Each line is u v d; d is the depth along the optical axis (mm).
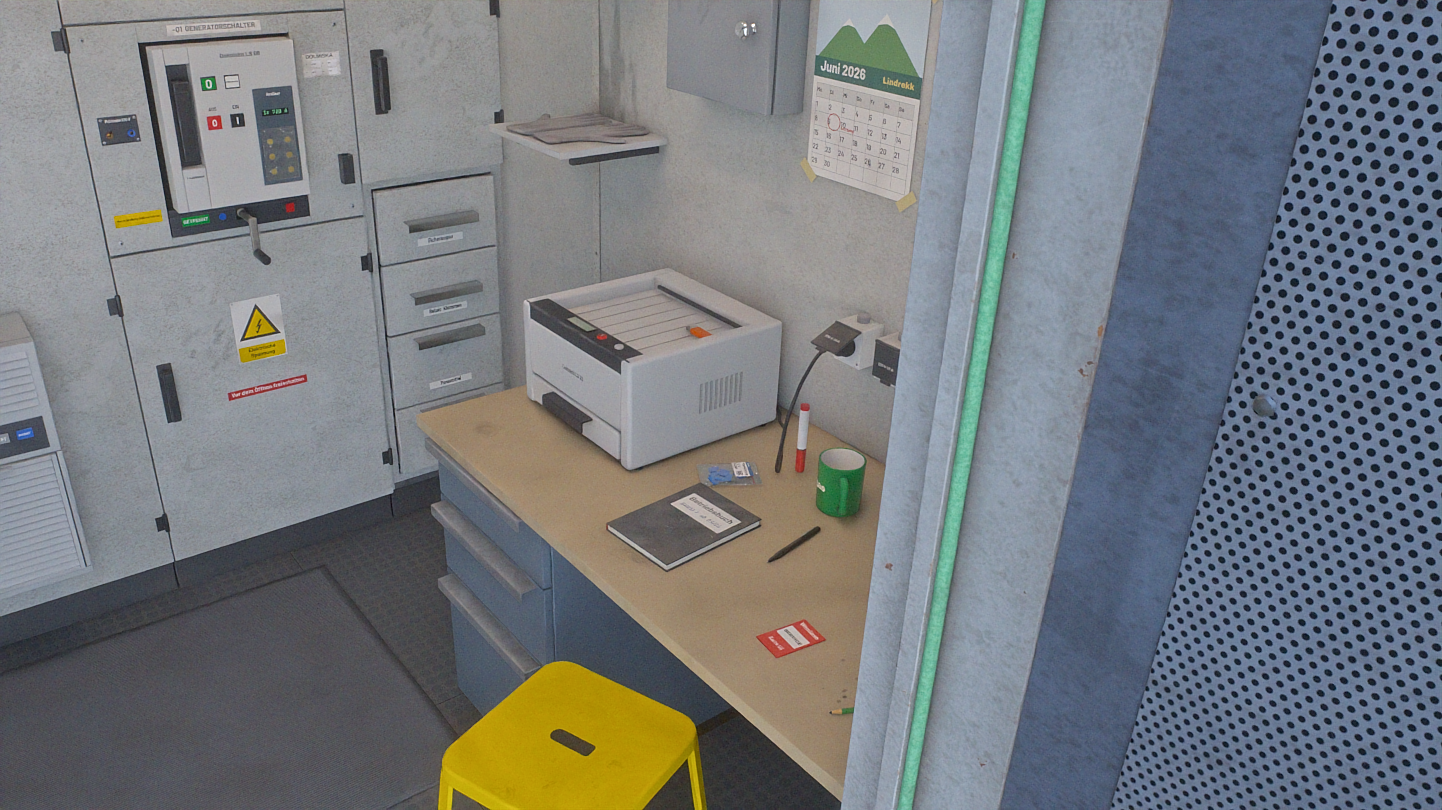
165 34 2280
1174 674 390
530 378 2167
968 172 453
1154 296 359
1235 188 329
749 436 2105
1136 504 385
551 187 2746
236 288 2581
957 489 509
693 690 2313
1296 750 361
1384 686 333
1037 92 434
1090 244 432
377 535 3066
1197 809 398
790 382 2190
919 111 1755
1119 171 414
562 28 2523
